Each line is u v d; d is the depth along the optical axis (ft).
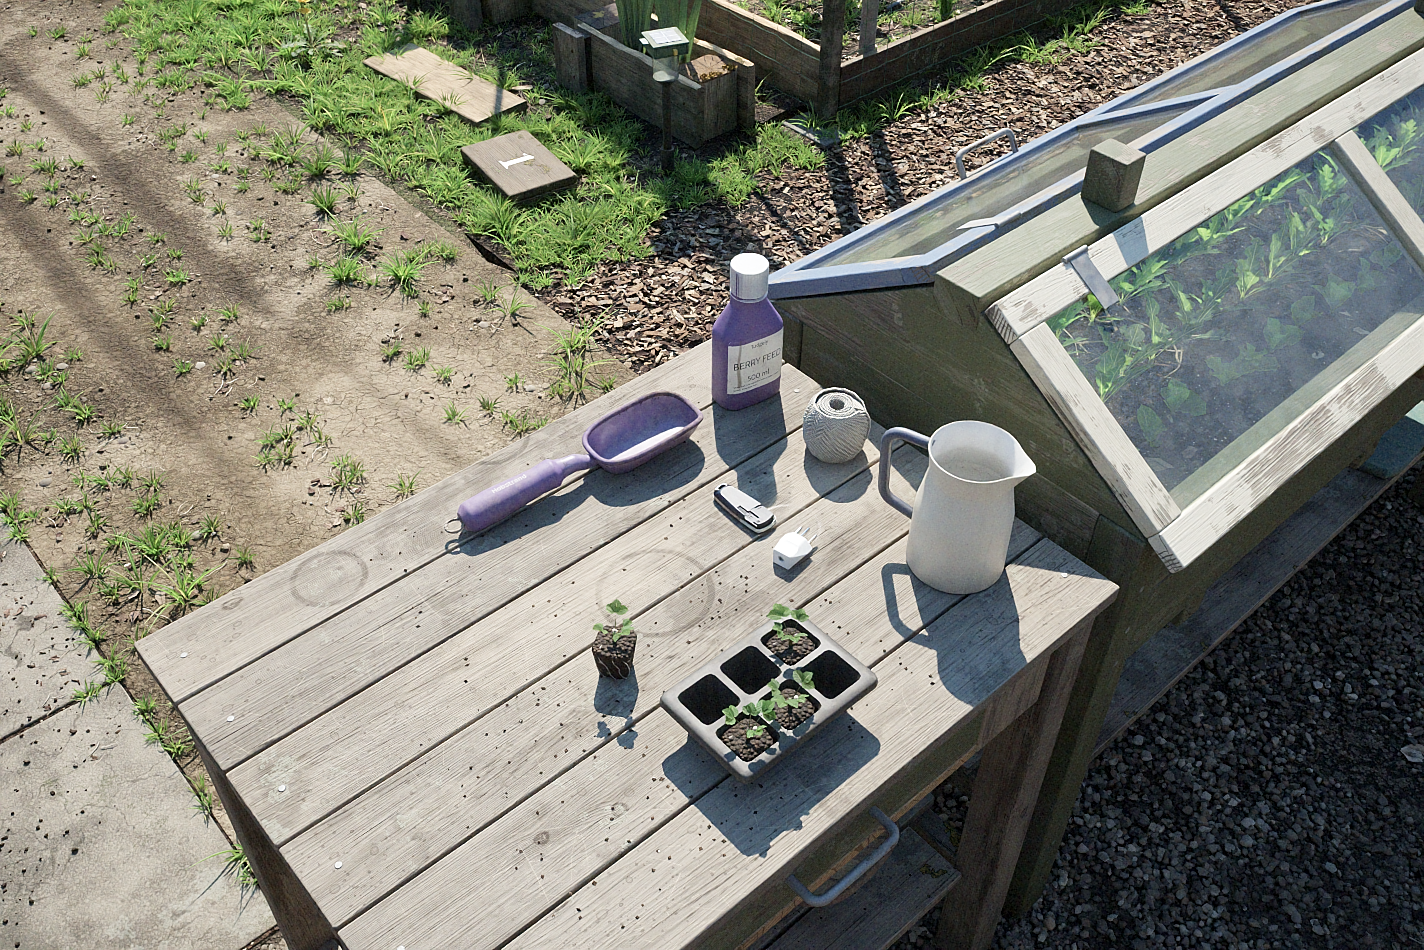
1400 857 6.506
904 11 13.150
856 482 4.748
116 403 9.017
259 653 4.136
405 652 4.143
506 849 3.627
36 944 6.088
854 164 11.592
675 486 4.724
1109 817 6.646
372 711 3.972
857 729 3.937
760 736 3.734
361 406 9.015
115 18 13.691
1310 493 5.736
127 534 8.027
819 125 11.919
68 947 6.078
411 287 10.089
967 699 4.024
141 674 7.275
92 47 13.171
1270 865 6.436
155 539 8.057
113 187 11.177
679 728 3.935
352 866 3.584
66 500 8.314
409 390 9.158
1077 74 12.957
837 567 4.433
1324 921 6.247
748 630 4.223
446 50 13.074
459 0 13.381
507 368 9.351
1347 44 6.019
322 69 12.823
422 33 13.368
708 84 11.474
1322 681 7.315
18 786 6.721
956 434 4.248
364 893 3.525
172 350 9.479
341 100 12.004
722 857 3.614
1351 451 5.848
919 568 4.354
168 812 6.616
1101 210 4.921
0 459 8.590
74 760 6.841
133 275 10.214
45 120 12.035
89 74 12.723
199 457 8.618
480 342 9.568
